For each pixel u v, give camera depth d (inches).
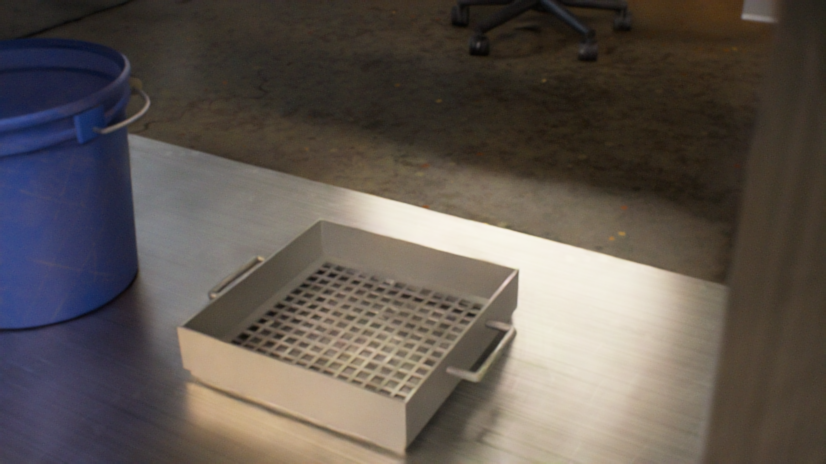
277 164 70.17
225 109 79.93
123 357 36.36
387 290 39.34
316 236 41.17
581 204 63.72
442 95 81.81
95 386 34.83
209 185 49.26
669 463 30.77
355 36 96.75
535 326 37.64
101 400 34.12
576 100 80.21
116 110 36.64
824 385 9.67
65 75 41.63
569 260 42.01
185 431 32.58
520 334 37.18
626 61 88.55
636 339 36.75
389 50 92.66
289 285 39.82
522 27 98.34
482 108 79.03
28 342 37.34
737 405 10.30
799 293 9.38
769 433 10.24
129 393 34.44
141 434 32.49
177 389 34.59
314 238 41.06
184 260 42.64
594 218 61.97
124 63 39.11
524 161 69.81
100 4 109.02
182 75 87.50
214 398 34.10
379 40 95.46
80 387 34.80
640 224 61.15
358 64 89.24
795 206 9.03
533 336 37.05
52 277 37.27
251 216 46.19
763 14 98.47
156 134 75.53
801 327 9.53
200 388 34.62
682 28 97.02
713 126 74.82
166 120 78.05
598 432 32.14
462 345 33.64
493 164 69.46
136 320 38.54
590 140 72.90
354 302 39.39
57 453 31.74
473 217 62.40
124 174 38.81
